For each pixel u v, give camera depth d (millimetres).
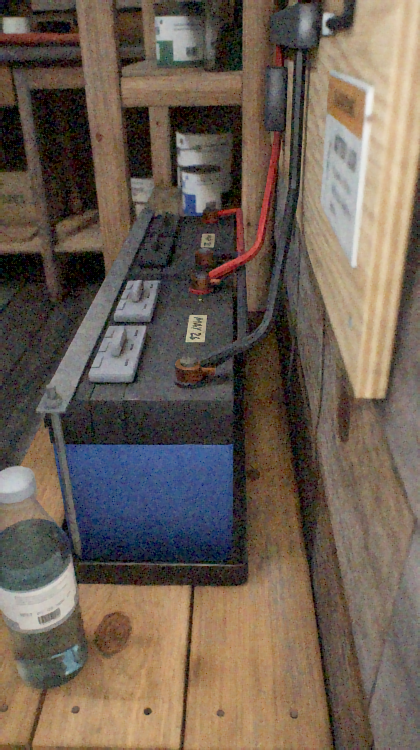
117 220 1223
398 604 309
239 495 729
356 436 418
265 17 1043
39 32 2063
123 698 512
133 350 601
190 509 601
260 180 1175
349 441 439
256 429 855
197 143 1769
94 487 592
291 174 546
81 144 2728
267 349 1070
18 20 2030
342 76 337
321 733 483
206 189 1646
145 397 545
